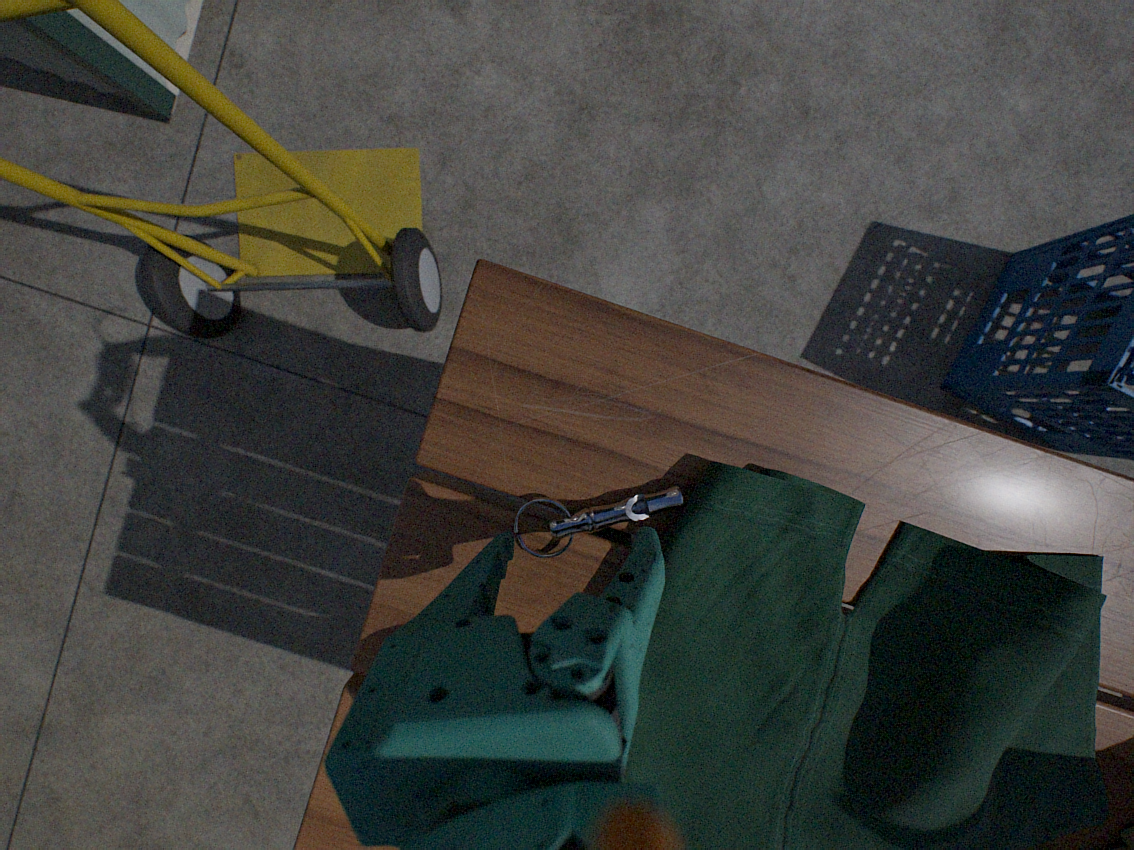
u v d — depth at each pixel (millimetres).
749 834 186
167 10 835
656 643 184
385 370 947
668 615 184
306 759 1000
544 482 194
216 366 947
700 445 194
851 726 191
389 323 941
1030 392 793
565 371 192
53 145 919
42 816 1008
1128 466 960
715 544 184
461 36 906
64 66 814
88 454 958
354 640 983
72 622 981
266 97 913
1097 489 195
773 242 931
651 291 938
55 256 933
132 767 1001
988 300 933
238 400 951
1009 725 166
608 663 97
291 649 985
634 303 939
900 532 194
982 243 932
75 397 951
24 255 933
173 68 363
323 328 942
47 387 949
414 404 952
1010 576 176
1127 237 725
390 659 111
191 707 993
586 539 196
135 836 1011
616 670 118
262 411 953
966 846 172
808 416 193
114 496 964
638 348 191
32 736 997
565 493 195
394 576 197
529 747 86
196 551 971
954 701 172
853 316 941
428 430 193
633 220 929
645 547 157
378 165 916
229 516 967
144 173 923
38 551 971
